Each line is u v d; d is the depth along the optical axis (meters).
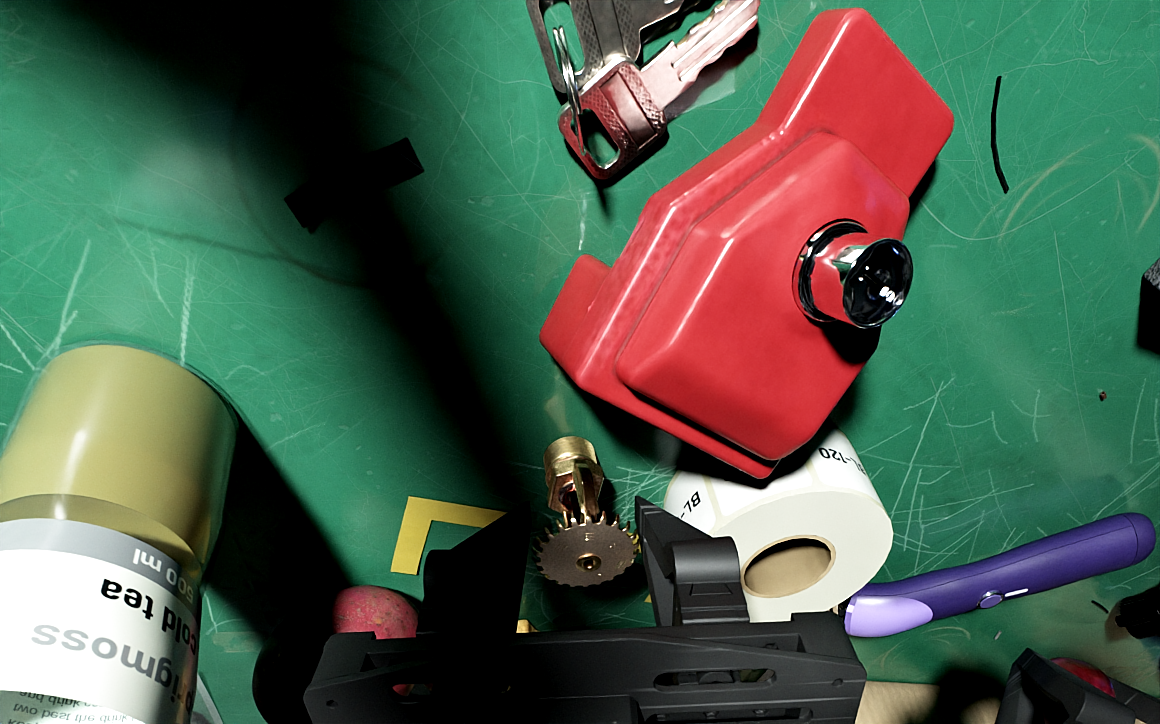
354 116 0.193
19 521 0.187
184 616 0.205
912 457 0.330
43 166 0.192
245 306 0.231
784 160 0.189
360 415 0.271
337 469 0.291
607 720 0.188
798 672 0.190
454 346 0.253
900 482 0.343
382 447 0.285
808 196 0.183
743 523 0.284
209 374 0.249
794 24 0.189
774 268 0.190
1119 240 0.254
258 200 0.206
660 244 0.195
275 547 0.322
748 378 0.208
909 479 0.342
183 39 0.175
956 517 0.370
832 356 0.213
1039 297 0.269
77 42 0.173
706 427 0.225
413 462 0.293
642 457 0.308
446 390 0.268
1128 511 0.386
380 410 0.271
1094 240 0.252
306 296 0.231
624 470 0.313
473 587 0.220
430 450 0.290
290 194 0.204
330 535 0.321
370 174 0.204
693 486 0.304
